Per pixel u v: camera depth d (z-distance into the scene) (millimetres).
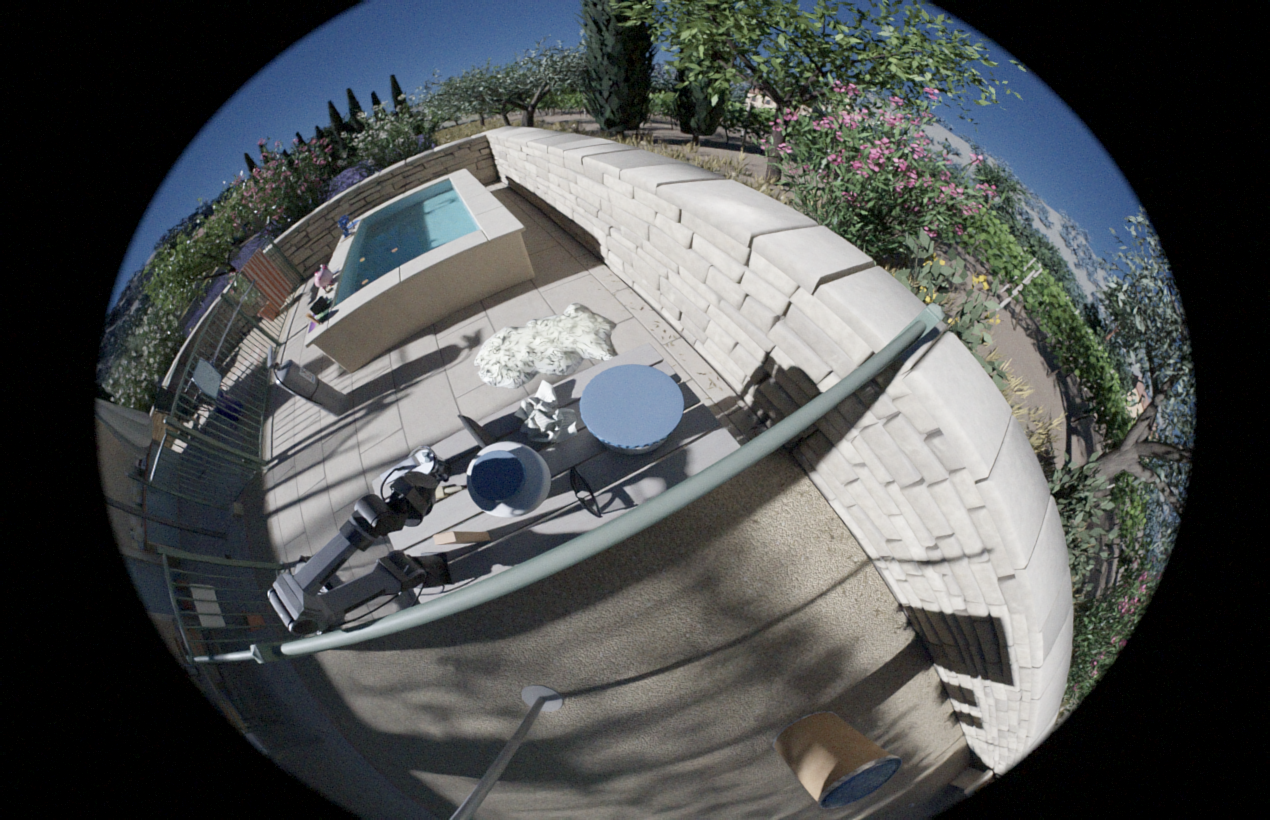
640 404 629
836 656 997
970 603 616
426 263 1473
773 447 382
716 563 1277
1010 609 392
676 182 1113
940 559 783
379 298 1421
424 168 2467
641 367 669
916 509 854
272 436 1421
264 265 1485
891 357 462
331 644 197
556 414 700
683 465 703
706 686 969
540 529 627
